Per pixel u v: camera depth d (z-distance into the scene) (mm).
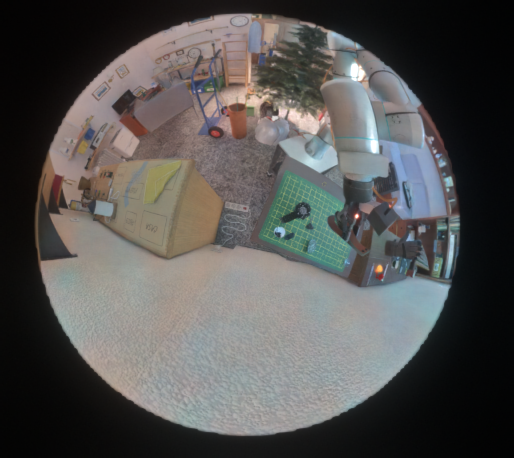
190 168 422
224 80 1182
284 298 270
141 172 412
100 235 293
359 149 118
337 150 167
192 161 421
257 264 582
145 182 409
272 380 50
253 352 97
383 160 88
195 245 699
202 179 588
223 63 750
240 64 797
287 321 173
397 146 764
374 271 404
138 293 170
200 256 628
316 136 520
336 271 435
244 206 1158
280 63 312
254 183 1211
